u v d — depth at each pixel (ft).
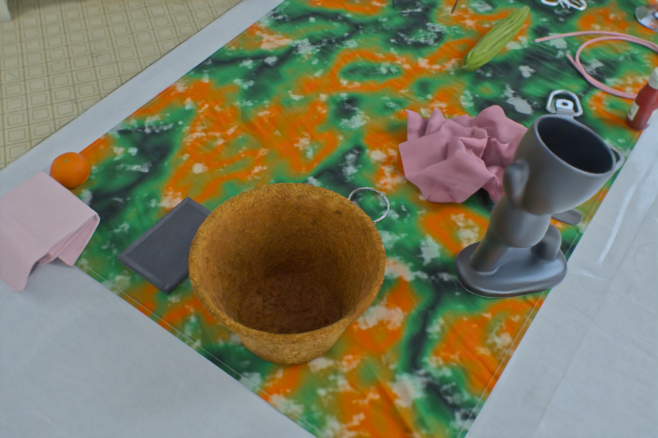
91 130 3.178
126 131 3.167
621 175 3.006
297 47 3.603
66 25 7.867
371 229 2.261
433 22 3.761
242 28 3.723
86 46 7.604
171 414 2.268
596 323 2.503
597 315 2.524
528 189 2.152
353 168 3.018
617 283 2.621
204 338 2.452
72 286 2.603
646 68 3.502
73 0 8.209
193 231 2.730
